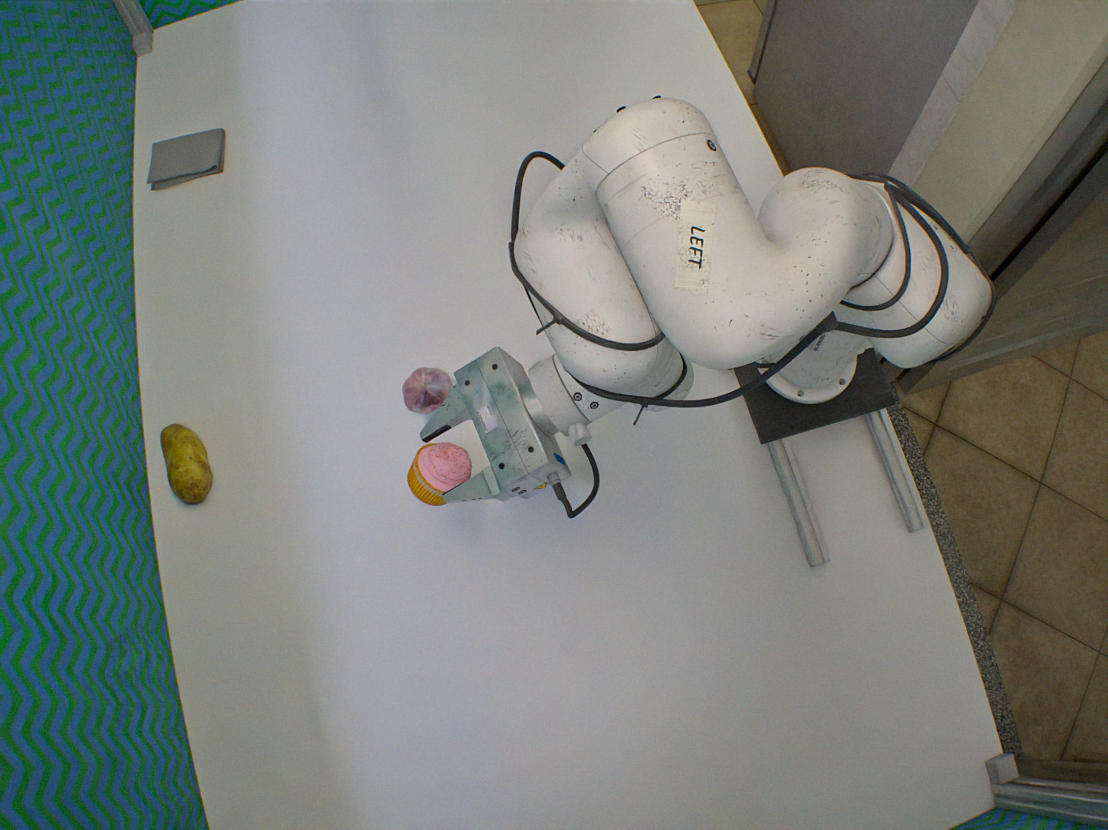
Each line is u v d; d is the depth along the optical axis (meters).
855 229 0.475
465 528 0.918
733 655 0.865
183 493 0.894
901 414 1.770
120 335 0.953
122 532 0.832
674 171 0.462
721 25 2.176
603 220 0.564
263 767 0.825
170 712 0.813
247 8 1.215
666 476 0.936
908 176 1.304
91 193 0.935
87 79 0.964
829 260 0.455
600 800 0.814
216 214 1.070
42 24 0.830
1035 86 0.925
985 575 1.639
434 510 0.925
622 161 0.471
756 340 0.456
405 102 1.129
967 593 1.627
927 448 1.741
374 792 0.817
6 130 0.721
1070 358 1.813
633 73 1.142
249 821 0.803
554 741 0.836
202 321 1.013
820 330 0.500
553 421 0.760
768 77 1.909
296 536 0.916
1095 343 1.827
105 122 1.014
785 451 0.925
